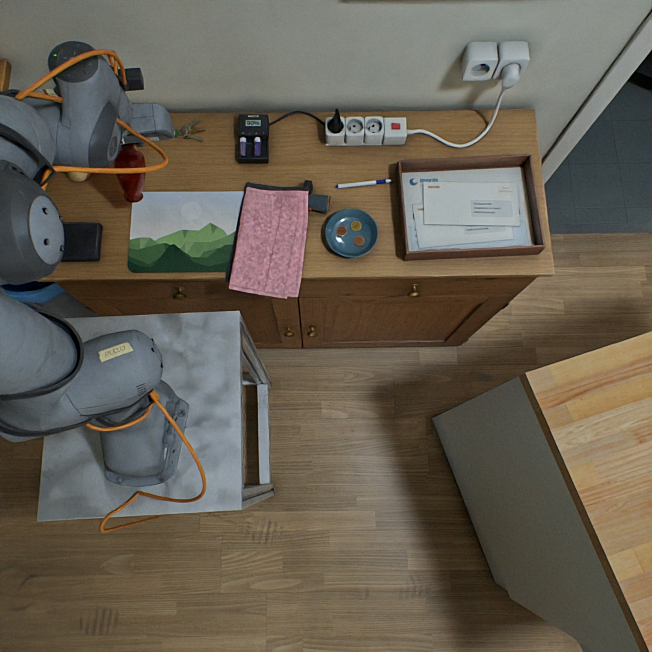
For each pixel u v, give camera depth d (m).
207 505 1.106
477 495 1.769
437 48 1.199
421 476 1.984
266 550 1.920
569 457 1.095
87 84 0.819
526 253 1.266
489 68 1.199
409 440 2.016
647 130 2.343
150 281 1.324
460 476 1.900
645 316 2.137
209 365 1.178
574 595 1.260
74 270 1.266
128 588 1.890
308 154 1.344
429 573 1.903
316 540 1.929
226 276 1.258
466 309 1.606
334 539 1.930
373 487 1.974
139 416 0.982
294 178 1.327
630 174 2.291
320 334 1.838
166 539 1.929
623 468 1.090
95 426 0.922
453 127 1.363
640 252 2.204
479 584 1.895
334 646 1.846
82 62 0.817
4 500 1.962
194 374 1.173
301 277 1.265
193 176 1.328
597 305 2.148
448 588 1.891
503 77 1.200
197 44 1.179
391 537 1.932
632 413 1.117
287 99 1.350
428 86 1.313
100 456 1.130
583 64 1.256
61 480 1.118
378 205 1.310
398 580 1.897
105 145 0.865
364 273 1.266
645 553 1.051
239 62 1.230
